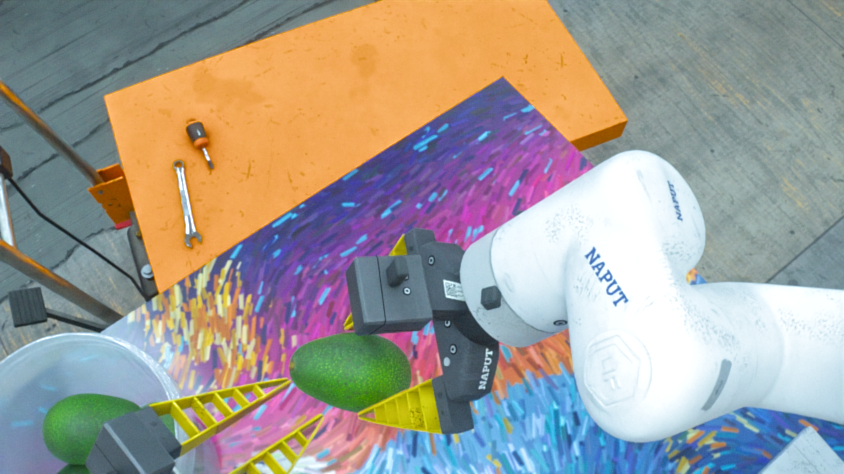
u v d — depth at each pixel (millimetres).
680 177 400
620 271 361
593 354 360
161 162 1318
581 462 756
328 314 828
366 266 431
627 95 2011
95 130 1977
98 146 1958
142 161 1320
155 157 1323
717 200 1871
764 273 1784
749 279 1778
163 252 1243
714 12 2141
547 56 1408
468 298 449
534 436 769
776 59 2067
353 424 776
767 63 2060
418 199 888
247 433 773
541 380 794
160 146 1333
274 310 831
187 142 1335
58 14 2162
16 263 1008
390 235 868
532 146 918
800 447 741
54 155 1945
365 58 1410
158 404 521
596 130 1336
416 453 763
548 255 402
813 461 734
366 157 1316
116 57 2079
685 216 383
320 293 839
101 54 2085
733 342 357
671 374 333
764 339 379
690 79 2035
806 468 731
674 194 384
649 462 754
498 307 422
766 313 393
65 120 1993
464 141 922
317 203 887
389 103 1365
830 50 2083
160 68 2062
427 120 1348
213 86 1388
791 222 1843
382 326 425
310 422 562
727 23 2123
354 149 1324
